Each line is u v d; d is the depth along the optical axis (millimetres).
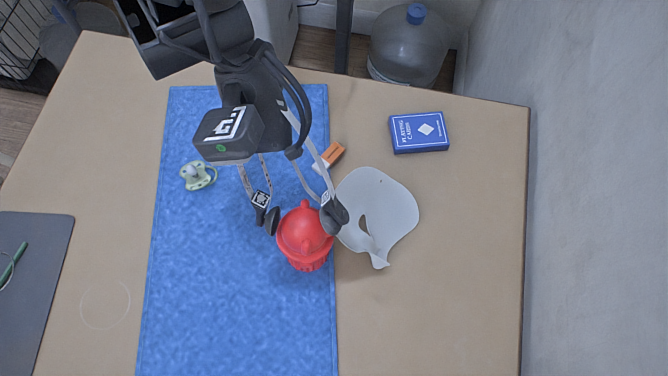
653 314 407
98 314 633
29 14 1536
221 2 319
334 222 513
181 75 789
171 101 764
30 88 1610
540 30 857
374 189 653
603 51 595
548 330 597
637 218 457
